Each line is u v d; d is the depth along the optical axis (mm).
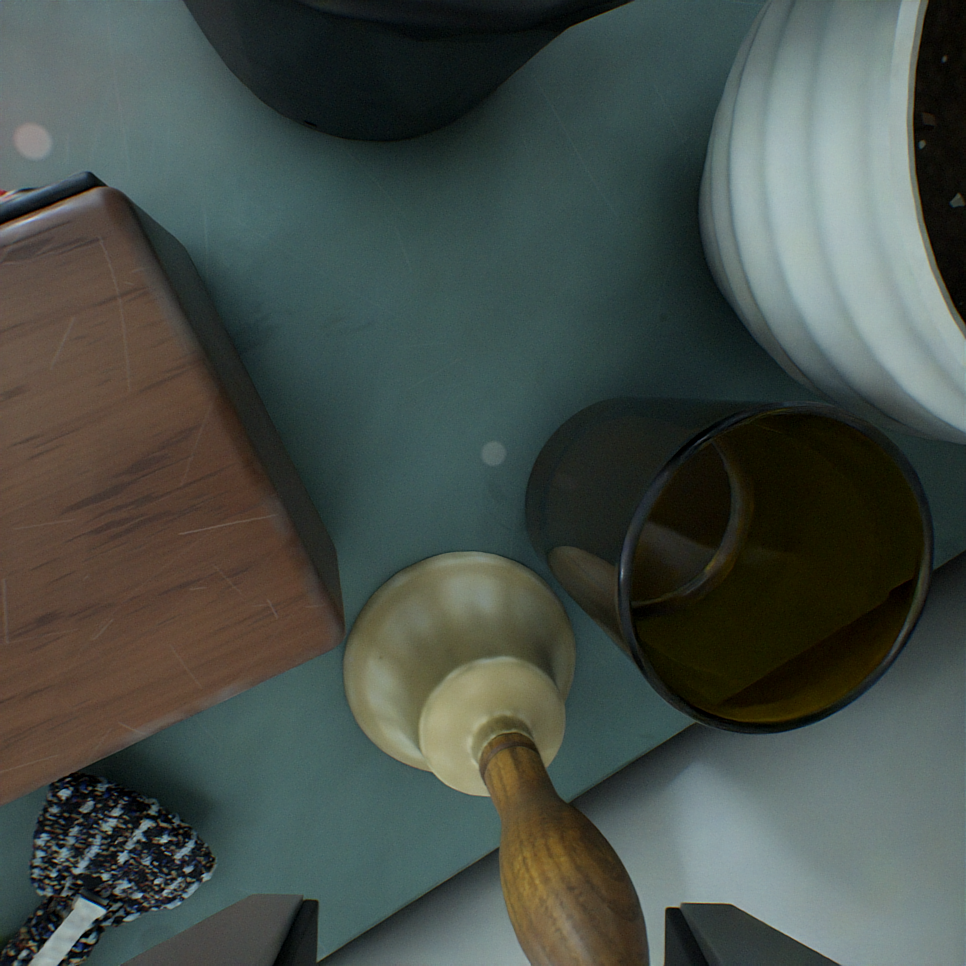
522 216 263
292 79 186
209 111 239
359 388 263
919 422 198
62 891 257
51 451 167
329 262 254
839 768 279
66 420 166
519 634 255
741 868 262
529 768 201
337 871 293
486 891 312
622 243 272
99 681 177
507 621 259
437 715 230
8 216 161
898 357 175
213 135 241
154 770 273
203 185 243
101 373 166
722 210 212
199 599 178
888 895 229
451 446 273
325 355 259
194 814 278
